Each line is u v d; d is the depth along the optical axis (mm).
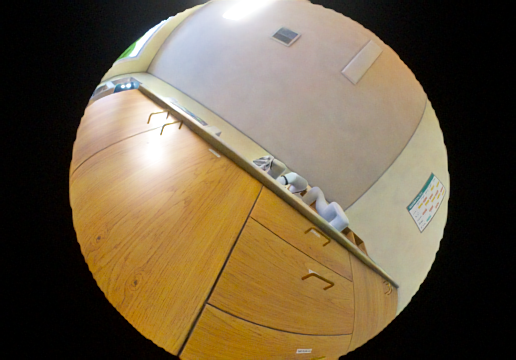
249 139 2345
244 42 1666
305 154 2288
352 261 572
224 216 364
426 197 970
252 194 491
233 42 1686
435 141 890
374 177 2131
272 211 491
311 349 180
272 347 171
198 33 1611
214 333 157
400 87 1281
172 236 250
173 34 1587
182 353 81
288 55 1667
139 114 403
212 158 496
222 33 1603
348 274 483
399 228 1238
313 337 217
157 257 203
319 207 1065
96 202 165
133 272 154
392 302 516
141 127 374
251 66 1859
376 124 1775
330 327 257
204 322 166
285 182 1045
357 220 2076
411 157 1496
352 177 2243
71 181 98
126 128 326
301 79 1808
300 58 1651
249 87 2022
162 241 230
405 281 694
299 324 241
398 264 953
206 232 304
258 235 385
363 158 2065
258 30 1511
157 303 145
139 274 160
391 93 1434
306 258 423
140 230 212
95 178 184
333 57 1504
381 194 1875
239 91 2078
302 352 169
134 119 371
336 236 606
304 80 1804
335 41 1331
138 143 330
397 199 1504
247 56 1786
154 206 263
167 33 1470
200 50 1811
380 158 1973
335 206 955
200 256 258
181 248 245
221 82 2057
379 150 1927
